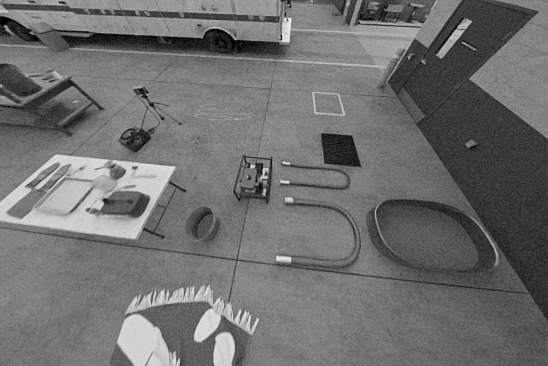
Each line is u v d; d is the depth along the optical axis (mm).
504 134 1884
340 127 3104
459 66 2451
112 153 2635
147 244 1831
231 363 1258
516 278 1670
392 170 2505
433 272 1701
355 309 1517
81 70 4389
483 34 2165
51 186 1590
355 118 3278
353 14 7000
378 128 3101
